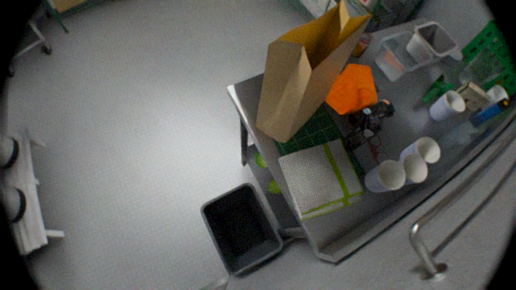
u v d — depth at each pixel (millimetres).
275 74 488
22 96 1635
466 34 1278
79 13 1992
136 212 1418
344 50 461
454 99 759
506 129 710
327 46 580
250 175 1563
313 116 766
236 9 2116
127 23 1969
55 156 1493
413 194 622
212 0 2140
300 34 474
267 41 1997
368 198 684
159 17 2016
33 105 1615
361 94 803
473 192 443
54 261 1254
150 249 1349
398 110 807
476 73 996
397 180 637
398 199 675
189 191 1493
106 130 1594
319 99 596
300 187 667
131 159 1536
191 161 1565
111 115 1638
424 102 793
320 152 711
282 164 688
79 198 1412
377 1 1225
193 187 1504
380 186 616
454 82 888
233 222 1443
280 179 684
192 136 1630
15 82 1677
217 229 1197
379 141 756
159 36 1933
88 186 1445
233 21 2055
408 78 867
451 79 892
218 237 1095
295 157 698
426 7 1442
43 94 1656
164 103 1705
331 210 659
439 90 815
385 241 504
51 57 1788
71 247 1300
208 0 2137
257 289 693
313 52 638
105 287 1243
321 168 693
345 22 464
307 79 413
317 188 670
